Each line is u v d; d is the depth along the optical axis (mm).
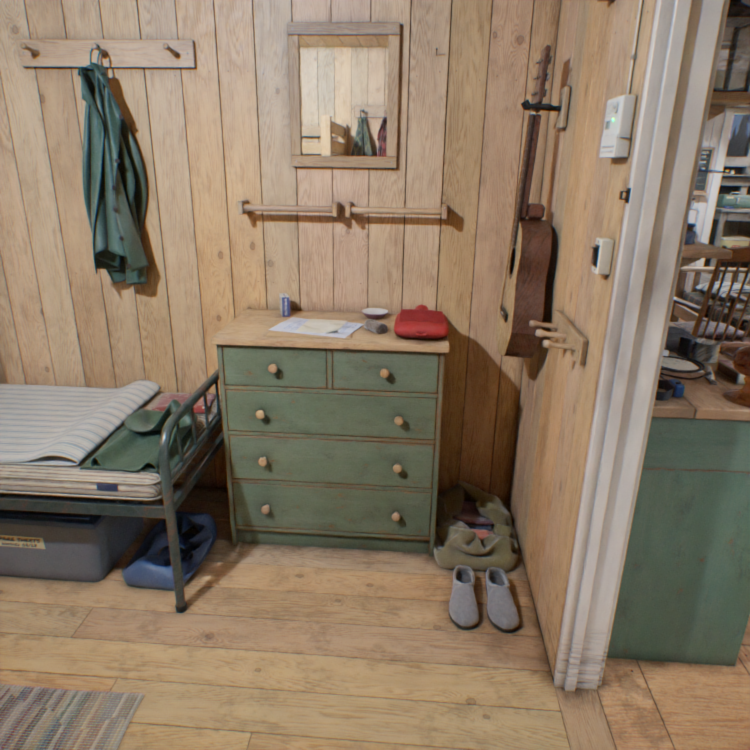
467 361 2499
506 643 1911
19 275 2519
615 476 1509
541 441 2072
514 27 2075
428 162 2244
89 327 2575
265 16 2121
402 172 2264
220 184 2330
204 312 2512
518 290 1955
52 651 1853
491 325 2438
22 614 2001
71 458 1934
